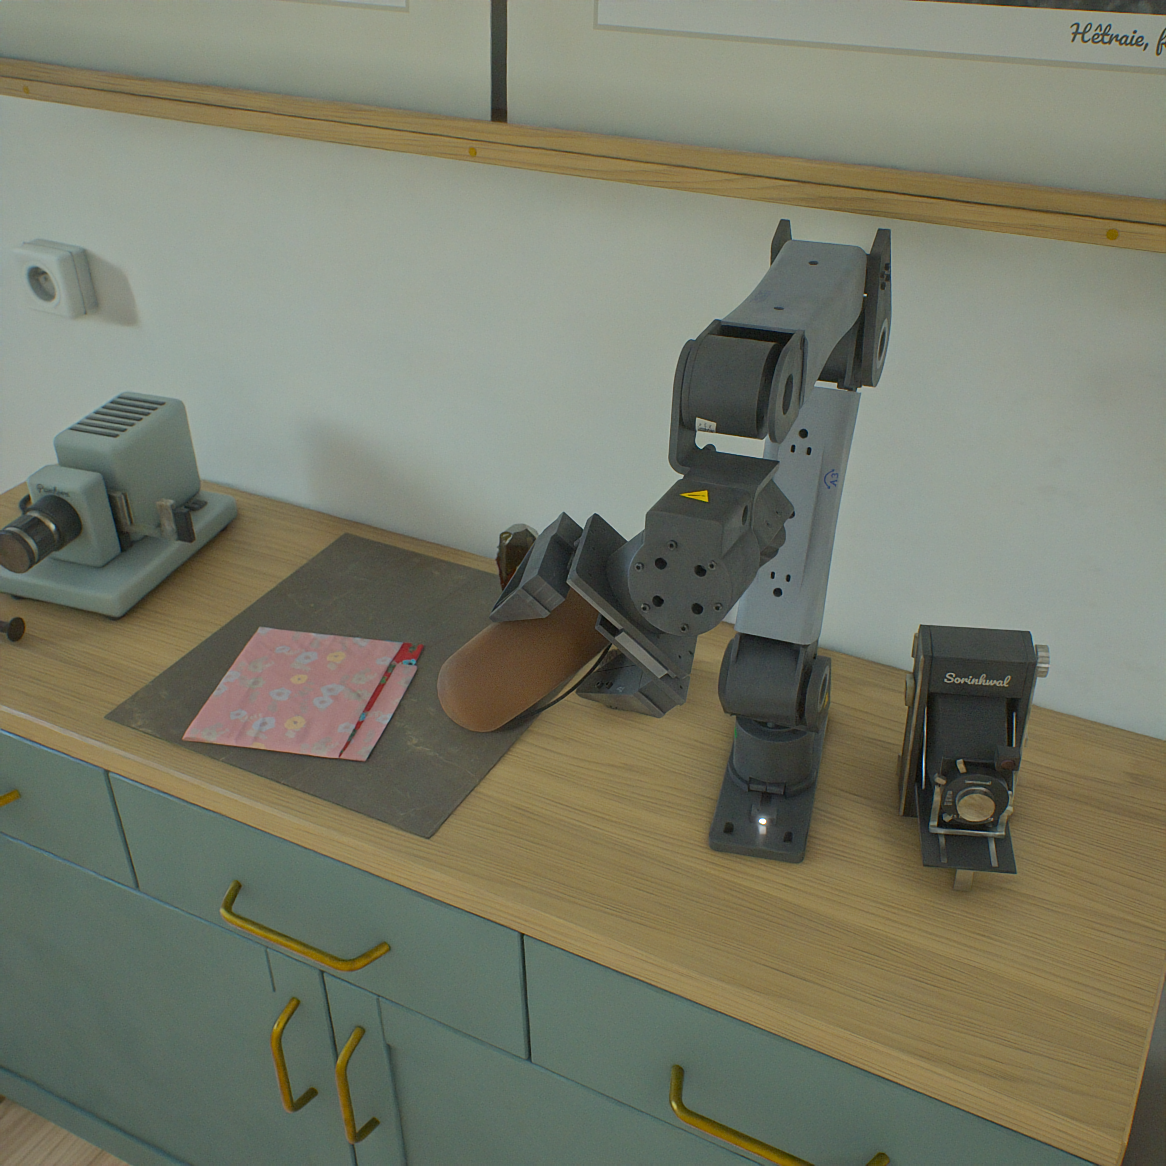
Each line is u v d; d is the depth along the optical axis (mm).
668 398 1263
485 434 1390
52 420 1715
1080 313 1048
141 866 1275
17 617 1330
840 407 996
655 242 1190
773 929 1005
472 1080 1185
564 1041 1090
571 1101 1128
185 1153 1566
